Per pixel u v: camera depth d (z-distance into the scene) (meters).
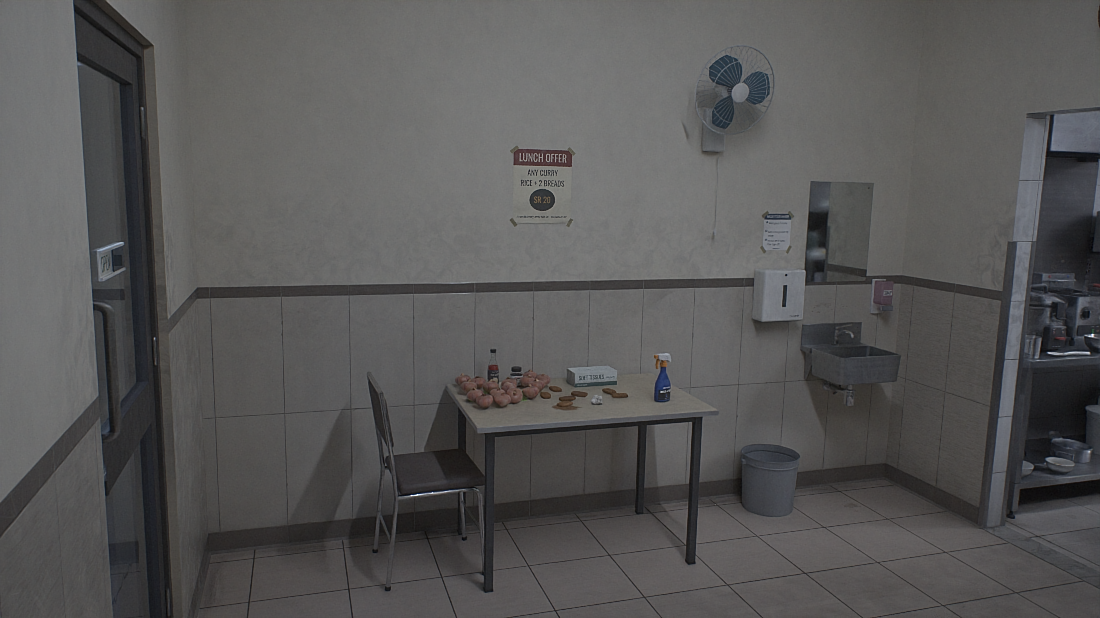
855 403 4.675
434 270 3.803
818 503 4.424
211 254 3.493
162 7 2.752
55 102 1.492
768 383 4.471
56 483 1.439
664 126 4.052
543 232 3.940
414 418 3.880
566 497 4.193
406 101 3.649
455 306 3.860
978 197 4.106
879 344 4.665
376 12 3.553
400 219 3.719
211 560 3.617
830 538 3.983
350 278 3.689
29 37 1.354
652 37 3.962
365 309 3.731
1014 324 3.998
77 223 1.620
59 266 1.490
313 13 3.475
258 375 3.629
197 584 3.258
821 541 3.946
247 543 3.725
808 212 4.379
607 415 3.420
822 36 4.251
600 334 4.115
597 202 4.003
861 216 4.488
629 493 4.305
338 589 3.385
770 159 4.265
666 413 3.469
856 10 4.290
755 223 4.295
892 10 4.358
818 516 4.248
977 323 4.132
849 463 4.727
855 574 3.614
